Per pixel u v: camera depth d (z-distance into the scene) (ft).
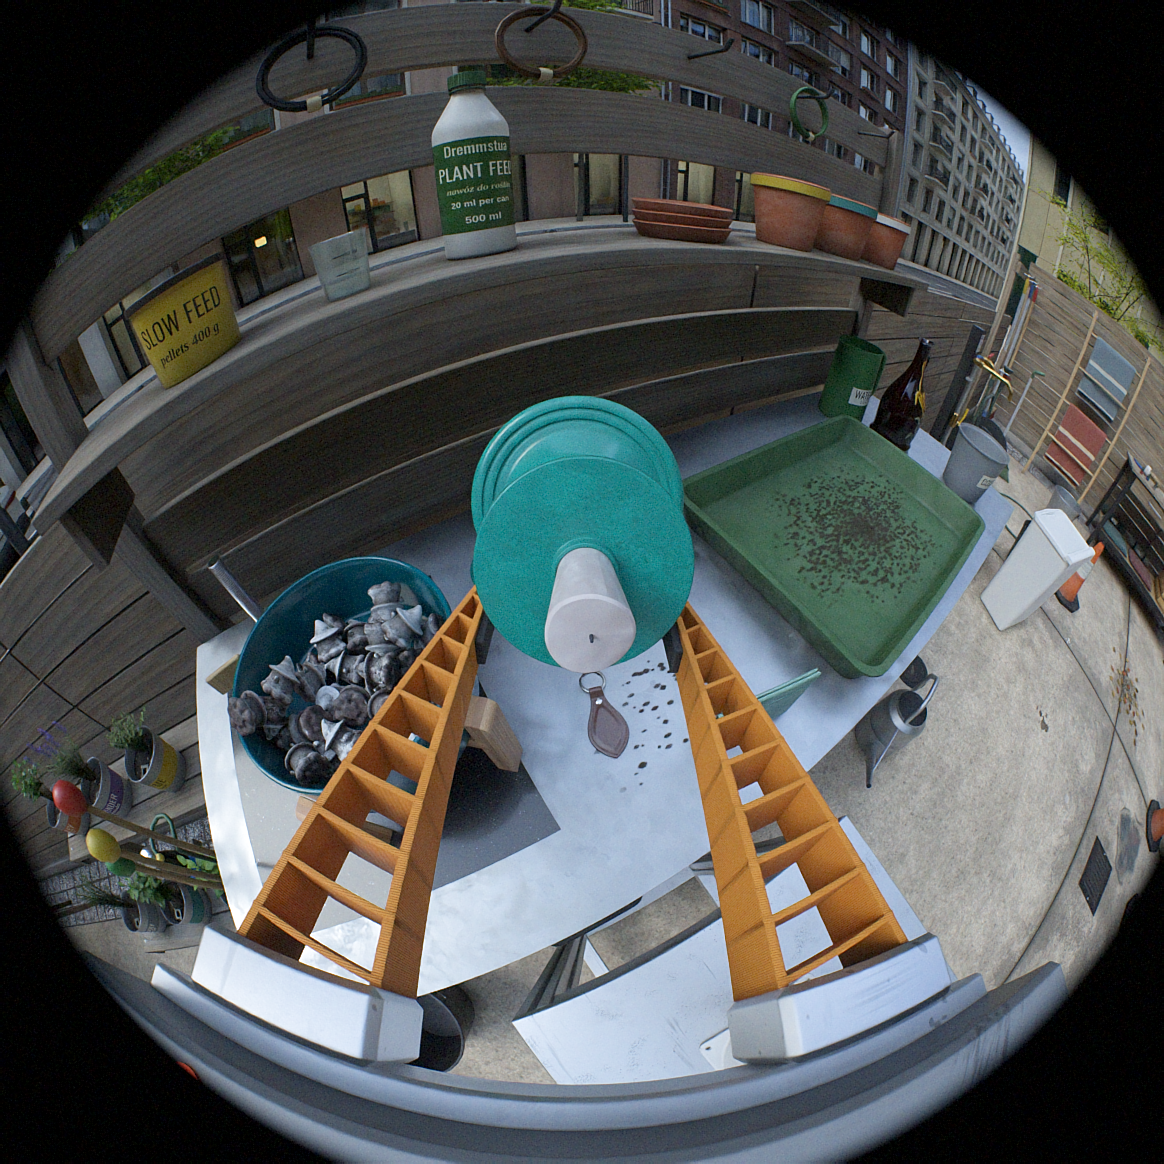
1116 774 2.714
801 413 2.805
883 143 1.377
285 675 0.931
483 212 0.954
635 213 1.283
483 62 0.666
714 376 2.480
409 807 0.195
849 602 1.756
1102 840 2.189
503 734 1.158
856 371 2.396
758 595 1.807
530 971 2.775
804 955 0.896
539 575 0.311
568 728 1.471
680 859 1.179
